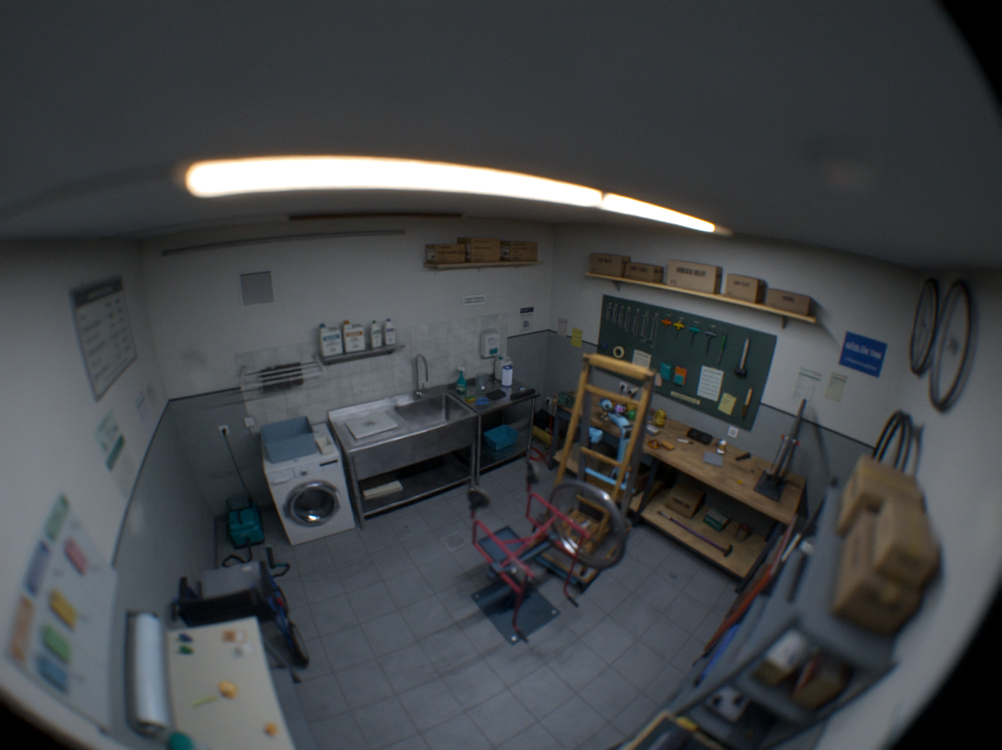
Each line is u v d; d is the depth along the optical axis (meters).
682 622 1.669
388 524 2.871
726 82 0.221
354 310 2.891
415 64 0.280
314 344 2.773
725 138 0.374
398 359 3.224
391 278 2.991
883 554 0.314
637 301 3.043
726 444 2.385
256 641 1.049
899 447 0.631
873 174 0.210
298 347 2.706
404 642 1.769
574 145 0.570
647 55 0.219
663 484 2.944
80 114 0.175
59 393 0.773
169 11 0.111
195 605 1.139
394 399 3.292
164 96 0.228
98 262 1.198
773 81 0.182
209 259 2.167
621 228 3.062
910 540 0.259
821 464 1.643
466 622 1.938
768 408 2.067
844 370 1.495
